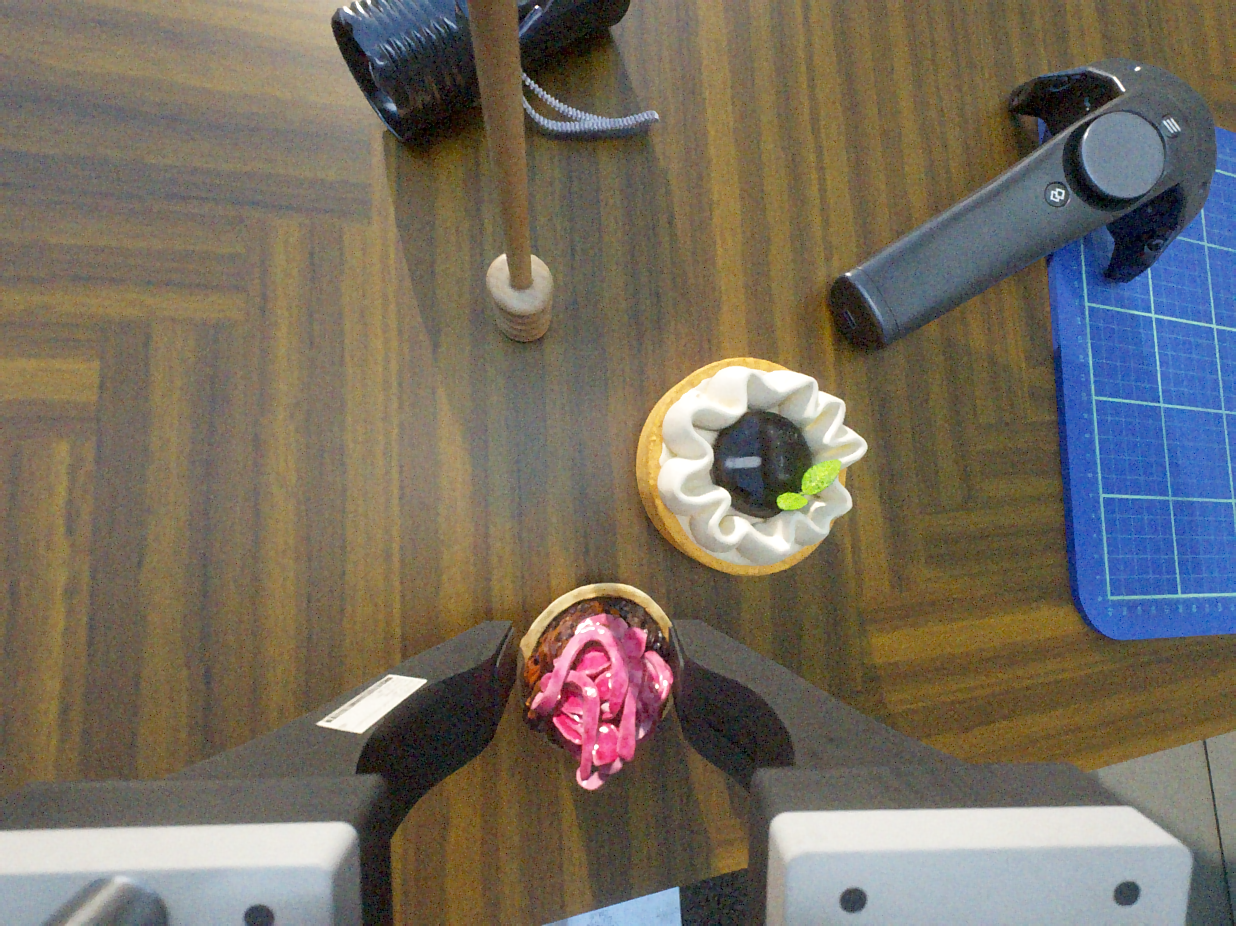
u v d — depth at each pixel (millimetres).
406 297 138
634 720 89
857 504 170
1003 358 195
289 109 135
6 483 112
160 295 123
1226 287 232
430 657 93
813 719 72
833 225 180
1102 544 194
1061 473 197
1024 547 188
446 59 124
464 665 89
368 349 134
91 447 116
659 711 94
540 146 153
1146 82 171
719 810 147
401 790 76
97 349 119
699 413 128
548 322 145
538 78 155
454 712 86
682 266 162
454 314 141
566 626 112
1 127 118
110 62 125
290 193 133
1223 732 206
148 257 123
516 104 64
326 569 126
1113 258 205
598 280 154
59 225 119
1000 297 198
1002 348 195
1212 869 669
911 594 172
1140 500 203
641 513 150
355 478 130
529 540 140
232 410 125
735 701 85
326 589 126
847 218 182
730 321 165
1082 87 185
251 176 131
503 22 52
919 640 171
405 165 142
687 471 123
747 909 51
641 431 153
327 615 125
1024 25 218
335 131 138
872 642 166
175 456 121
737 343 164
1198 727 202
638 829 140
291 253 132
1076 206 159
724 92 173
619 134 161
